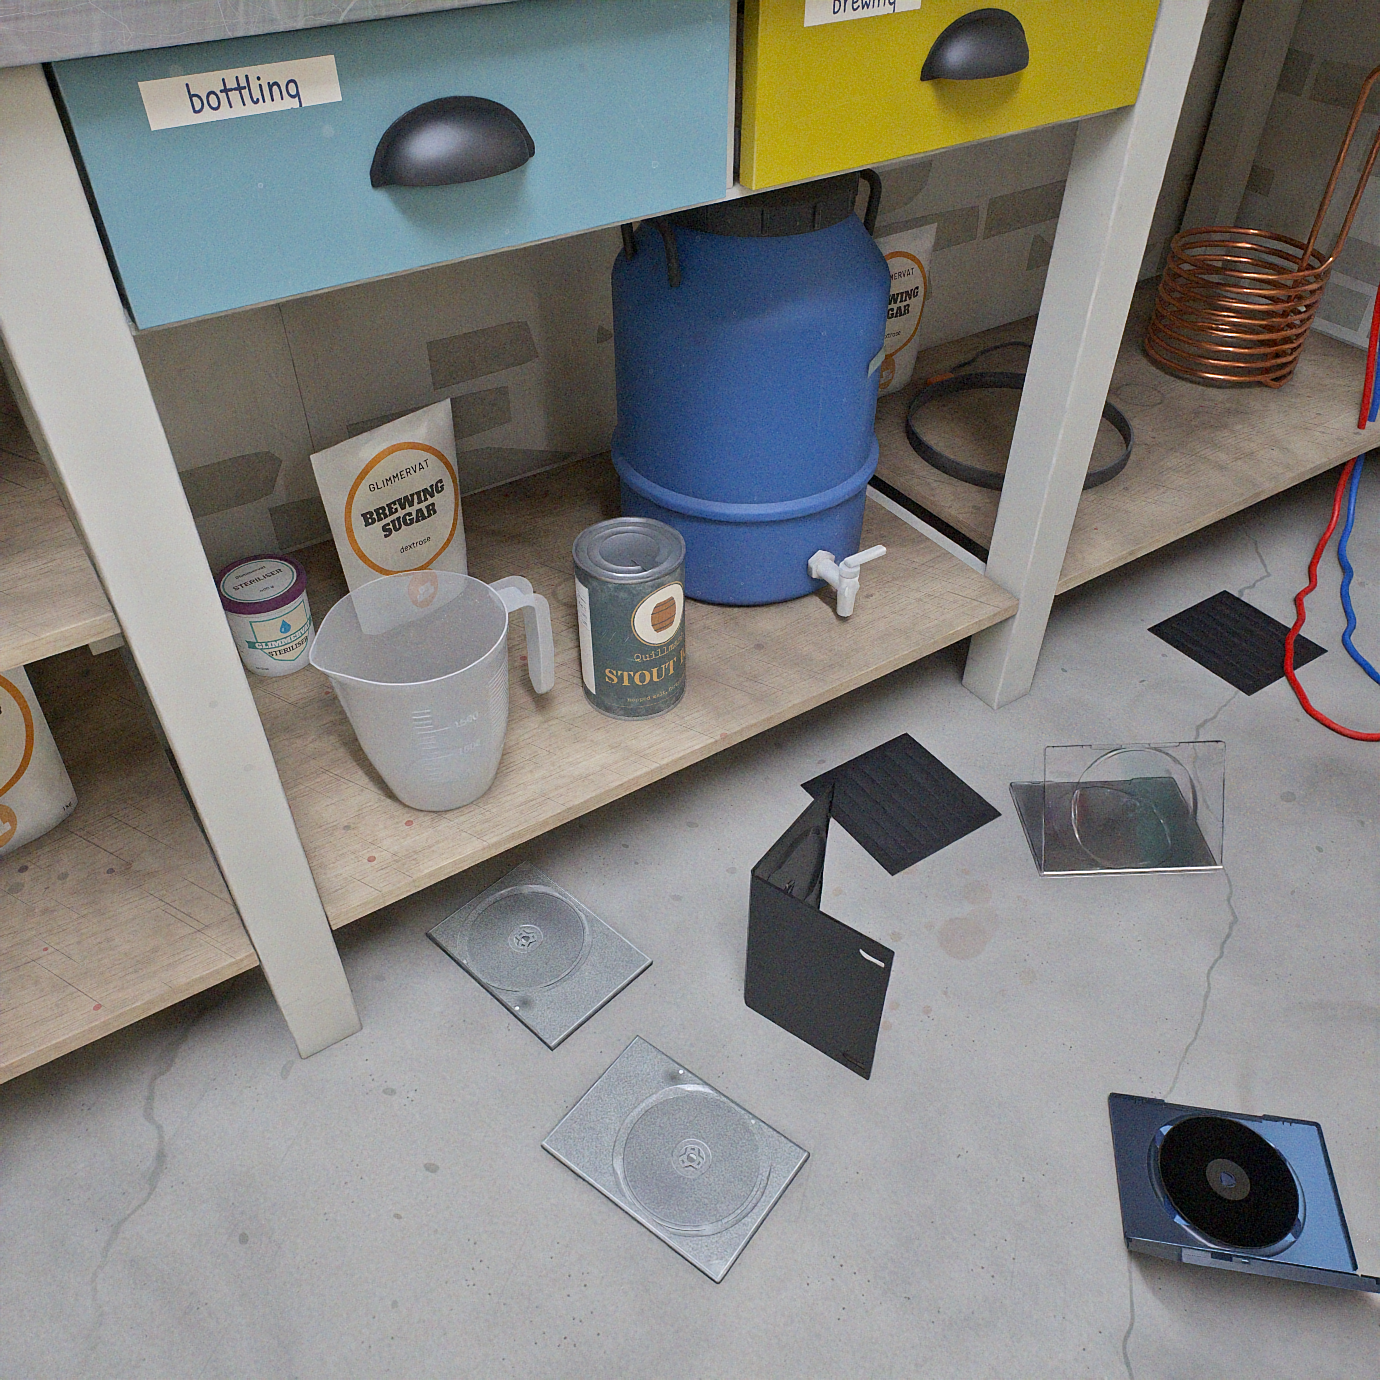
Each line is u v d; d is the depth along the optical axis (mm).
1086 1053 1063
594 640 1100
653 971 1132
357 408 1347
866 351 1140
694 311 1074
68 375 624
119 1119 1017
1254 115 1812
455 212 692
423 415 1177
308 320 1258
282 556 1196
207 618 752
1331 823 1275
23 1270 921
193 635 754
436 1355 873
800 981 1019
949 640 1266
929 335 1810
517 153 671
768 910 989
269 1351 876
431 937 1152
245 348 1237
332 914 973
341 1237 940
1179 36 942
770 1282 913
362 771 1099
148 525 696
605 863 1234
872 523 1418
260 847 887
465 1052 1065
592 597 1065
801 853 1071
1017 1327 887
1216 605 1570
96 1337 883
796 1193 966
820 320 1077
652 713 1150
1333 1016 1092
